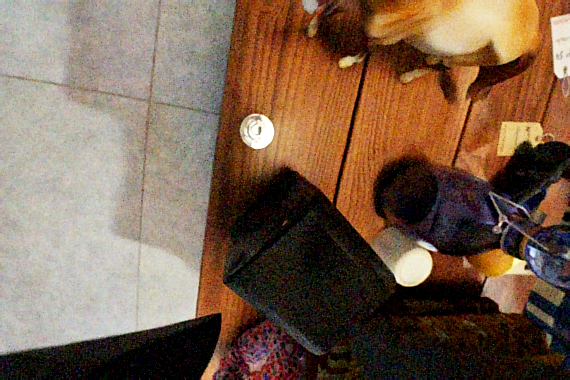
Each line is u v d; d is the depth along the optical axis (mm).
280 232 149
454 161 294
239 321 290
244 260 152
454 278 335
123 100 662
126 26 621
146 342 61
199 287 274
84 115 653
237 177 250
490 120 286
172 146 712
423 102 266
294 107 244
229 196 253
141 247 765
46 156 659
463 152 290
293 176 223
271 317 160
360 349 97
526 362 51
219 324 111
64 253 728
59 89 627
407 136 272
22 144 640
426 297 334
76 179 687
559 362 226
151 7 621
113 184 708
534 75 283
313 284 157
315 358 312
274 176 257
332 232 151
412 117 268
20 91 610
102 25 611
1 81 596
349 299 165
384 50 245
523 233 142
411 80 258
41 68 607
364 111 257
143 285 795
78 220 714
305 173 262
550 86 291
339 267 157
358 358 99
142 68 652
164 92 676
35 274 726
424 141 277
